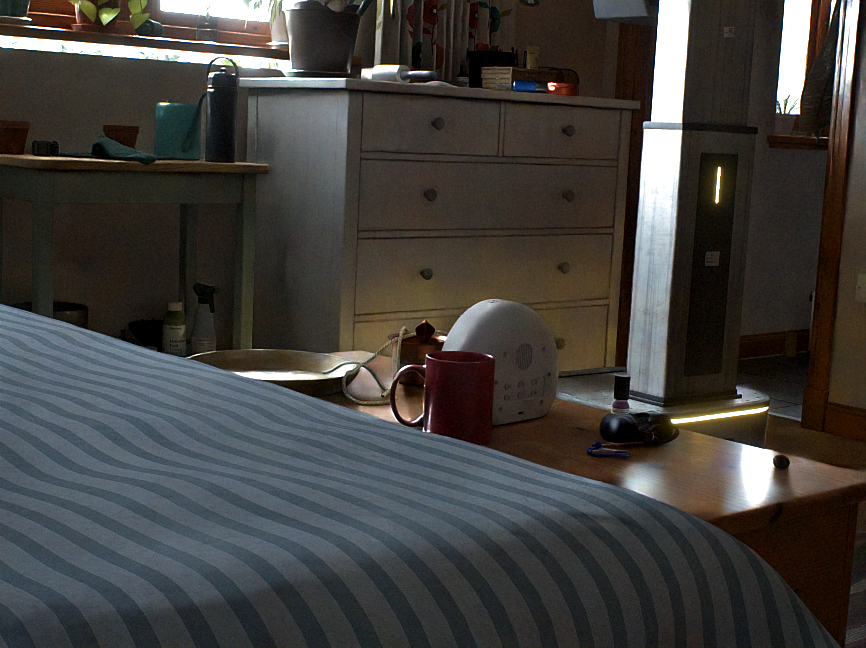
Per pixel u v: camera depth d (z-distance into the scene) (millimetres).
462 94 3506
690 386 3042
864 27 3926
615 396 1699
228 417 1135
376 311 3438
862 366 3995
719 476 1476
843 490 1452
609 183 3945
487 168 3620
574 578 829
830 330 4048
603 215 3947
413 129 3435
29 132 3362
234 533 821
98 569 741
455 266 3594
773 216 5451
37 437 1031
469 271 3630
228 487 909
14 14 3336
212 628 685
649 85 4607
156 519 843
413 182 3459
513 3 4226
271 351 1975
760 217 5394
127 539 802
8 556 761
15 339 1486
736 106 3025
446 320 3600
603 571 846
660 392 2999
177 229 3673
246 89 3754
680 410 2957
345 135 3301
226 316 3815
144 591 706
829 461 3712
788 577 1427
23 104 3342
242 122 3761
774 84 5333
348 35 3494
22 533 804
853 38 3932
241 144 3768
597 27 4634
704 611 884
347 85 3262
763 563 940
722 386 3109
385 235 3422
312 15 3447
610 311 4022
